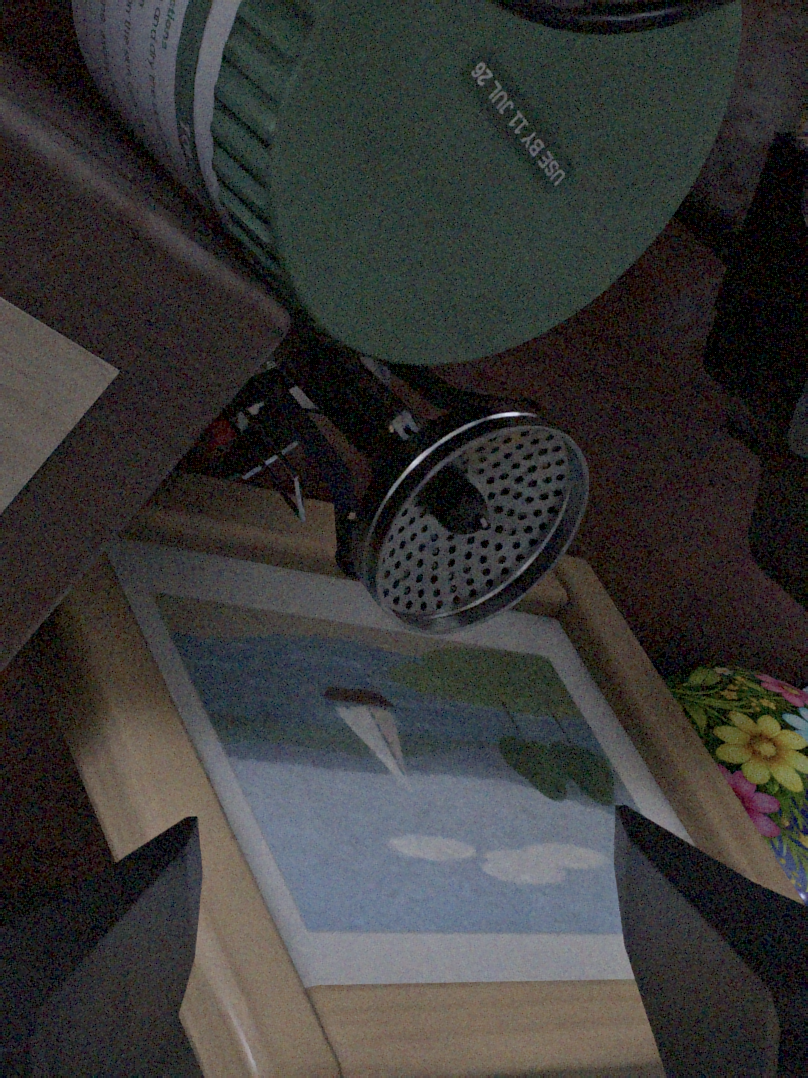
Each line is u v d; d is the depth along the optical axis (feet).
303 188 1.033
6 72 1.015
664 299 1.656
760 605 2.024
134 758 1.171
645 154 1.158
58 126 0.982
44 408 0.994
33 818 1.606
